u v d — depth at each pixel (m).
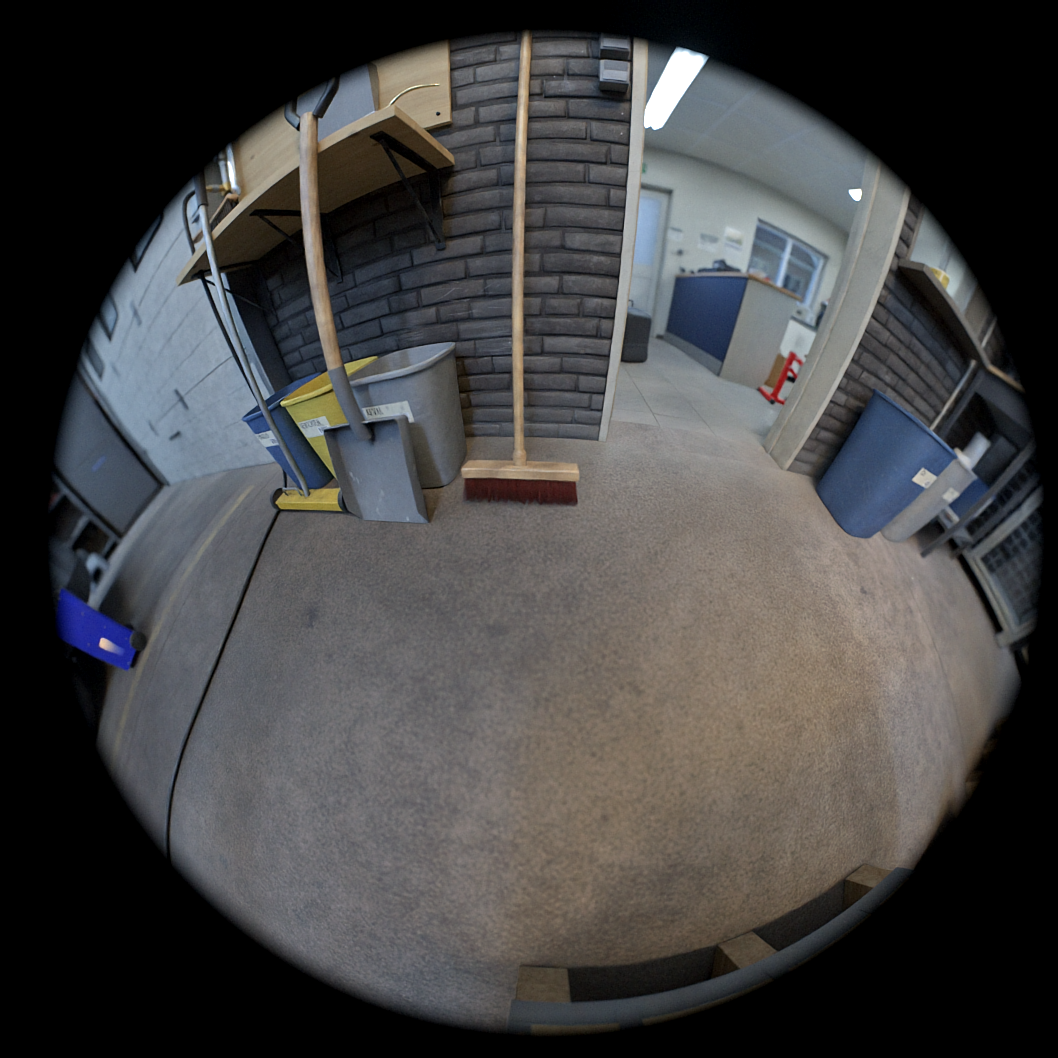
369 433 0.495
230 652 0.370
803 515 0.698
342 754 0.301
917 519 0.460
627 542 0.625
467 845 0.233
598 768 0.325
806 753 0.268
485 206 0.343
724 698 0.380
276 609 0.473
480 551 0.608
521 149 0.184
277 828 0.158
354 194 0.233
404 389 0.481
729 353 1.597
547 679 0.428
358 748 0.316
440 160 0.210
